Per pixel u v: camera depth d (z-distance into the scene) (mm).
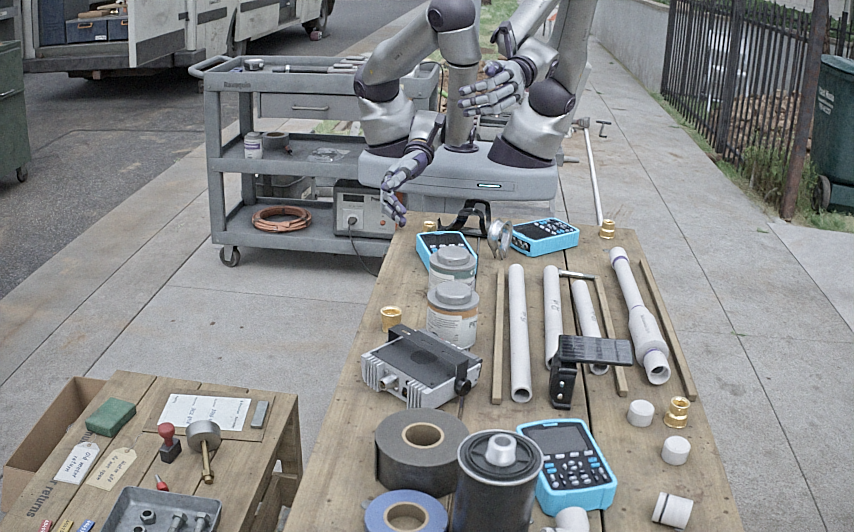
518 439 671
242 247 3192
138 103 6014
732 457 1986
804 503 1785
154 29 5103
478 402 930
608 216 3774
